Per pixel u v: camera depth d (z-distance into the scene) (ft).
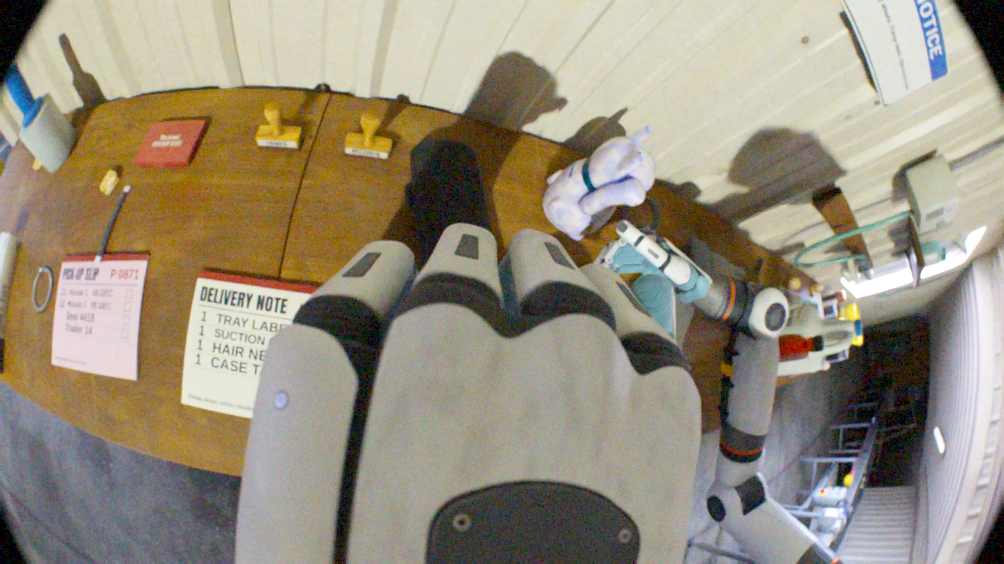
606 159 1.134
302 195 1.095
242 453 0.823
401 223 1.236
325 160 1.157
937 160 0.655
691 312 1.689
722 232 2.244
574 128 1.638
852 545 5.558
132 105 0.735
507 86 1.361
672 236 1.909
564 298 0.173
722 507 1.181
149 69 0.692
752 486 1.155
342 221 1.143
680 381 0.169
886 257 2.623
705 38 0.919
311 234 1.086
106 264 0.653
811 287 3.458
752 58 0.896
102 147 0.646
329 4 0.818
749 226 2.563
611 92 1.352
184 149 0.855
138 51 0.556
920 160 0.863
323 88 1.250
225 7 0.631
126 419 0.616
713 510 1.248
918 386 15.125
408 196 1.241
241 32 0.796
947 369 3.590
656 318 0.306
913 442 9.587
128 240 0.731
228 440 0.811
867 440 6.831
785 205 2.088
